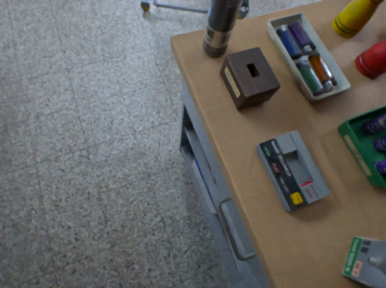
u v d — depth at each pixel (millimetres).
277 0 1696
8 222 1064
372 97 406
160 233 1106
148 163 1213
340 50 435
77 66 1366
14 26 1419
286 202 314
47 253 1038
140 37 1476
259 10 1647
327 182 347
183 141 1057
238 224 441
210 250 1101
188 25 1544
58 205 1107
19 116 1234
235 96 360
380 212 339
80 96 1304
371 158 363
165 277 1048
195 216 1146
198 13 1586
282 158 332
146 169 1201
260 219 320
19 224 1066
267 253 306
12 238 1045
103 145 1223
